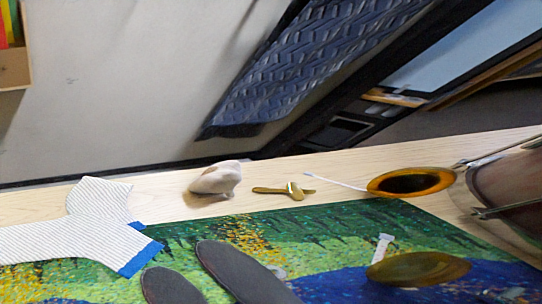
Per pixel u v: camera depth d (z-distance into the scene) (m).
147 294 0.209
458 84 1.043
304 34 0.725
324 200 0.271
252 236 0.246
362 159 0.313
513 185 0.221
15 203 0.322
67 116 1.036
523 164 0.225
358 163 0.308
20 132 1.096
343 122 1.333
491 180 0.237
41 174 1.444
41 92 0.911
